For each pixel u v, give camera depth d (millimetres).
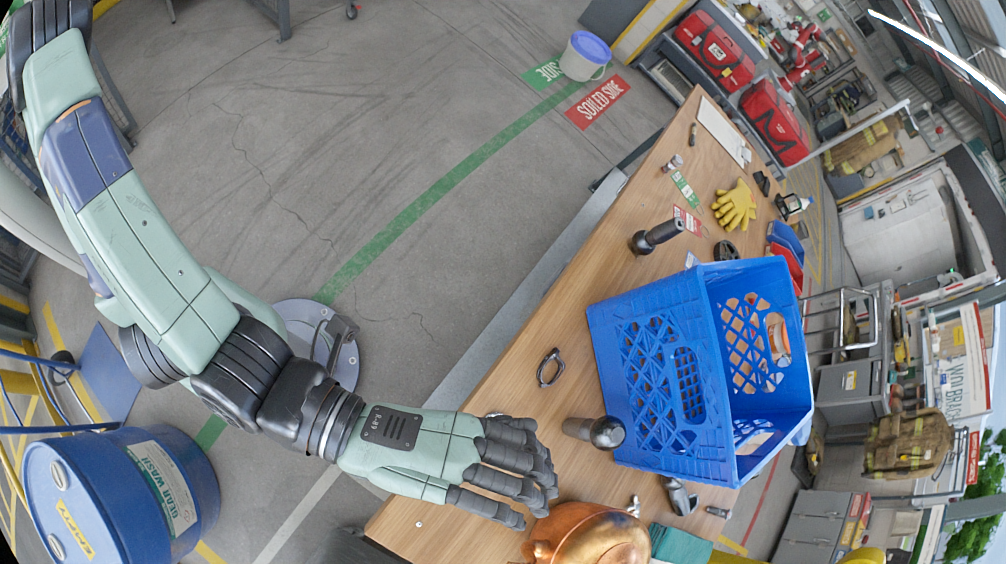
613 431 474
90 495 207
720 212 947
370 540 1034
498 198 1686
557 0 2537
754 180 1189
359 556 778
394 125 1563
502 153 1772
